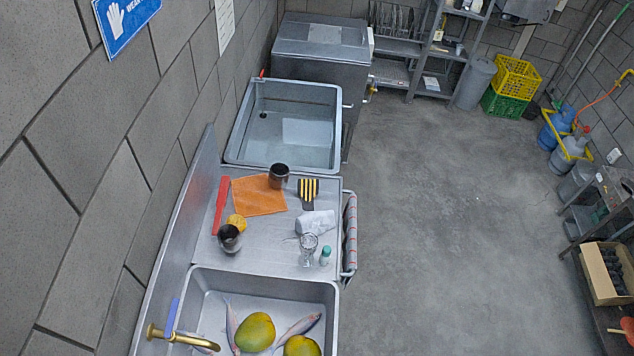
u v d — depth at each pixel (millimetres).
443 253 2075
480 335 1726
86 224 509
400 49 2671
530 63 2878
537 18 2148
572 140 2429
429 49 2615
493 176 2555
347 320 1763
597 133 2338
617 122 2112
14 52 309
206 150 1119
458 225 2224
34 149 370
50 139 400
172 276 892
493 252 2099
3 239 320
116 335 606
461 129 2894
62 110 418
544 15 2116
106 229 577
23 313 350
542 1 2034
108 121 552
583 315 1794
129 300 673
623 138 2047
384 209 2266
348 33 2049
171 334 718
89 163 507
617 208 1597
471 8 2350
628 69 1973
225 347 1080
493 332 1737
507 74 2705
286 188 1280
